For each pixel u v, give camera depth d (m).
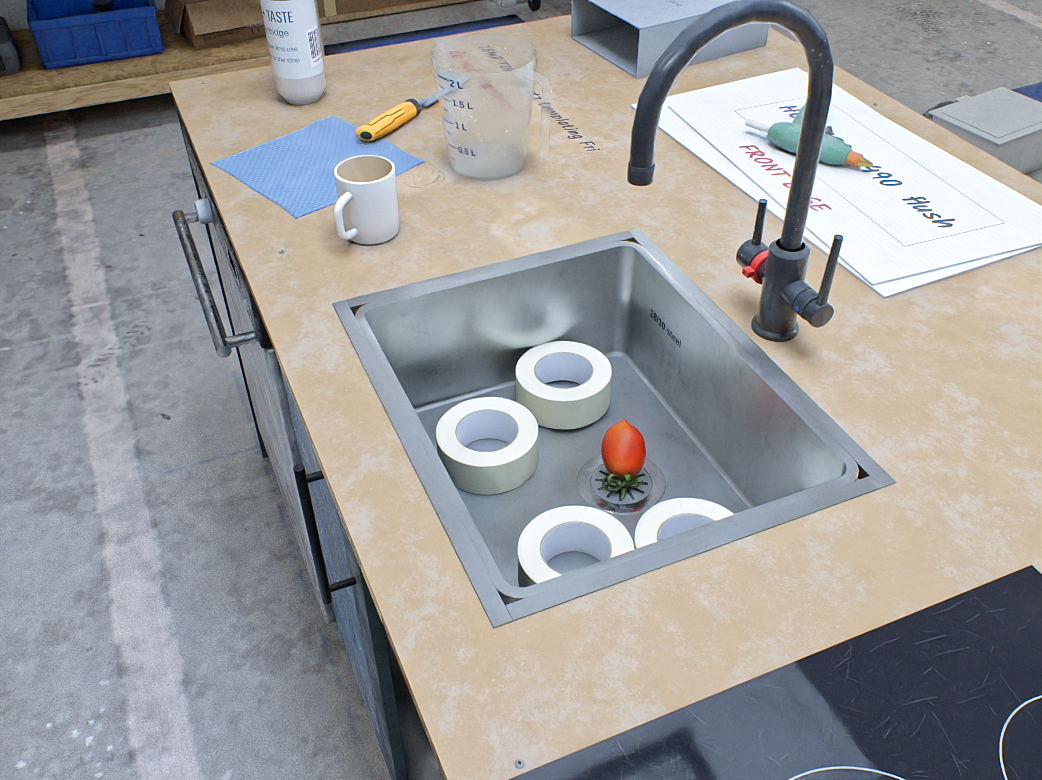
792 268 1.110
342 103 1.685
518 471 1.228
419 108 1.630
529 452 1.227
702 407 1.269
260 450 2.325
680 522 1.148
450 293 1.266
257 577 2.038
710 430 1.266
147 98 3.824
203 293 1.572
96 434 2.374
